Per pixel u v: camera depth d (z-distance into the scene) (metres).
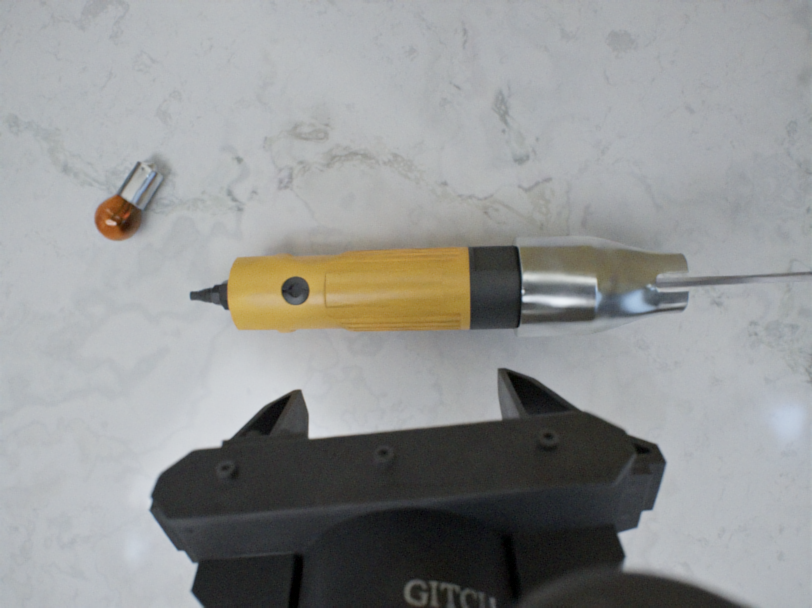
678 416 0.277
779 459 0.275
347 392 0.286
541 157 0.282
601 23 0.280
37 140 0.295
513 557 0.138
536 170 0.282
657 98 0.279
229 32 0.290
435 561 0.119
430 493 0.114
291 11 0.288
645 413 0.278
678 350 0.278
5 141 0.296
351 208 0.286
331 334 0.286
